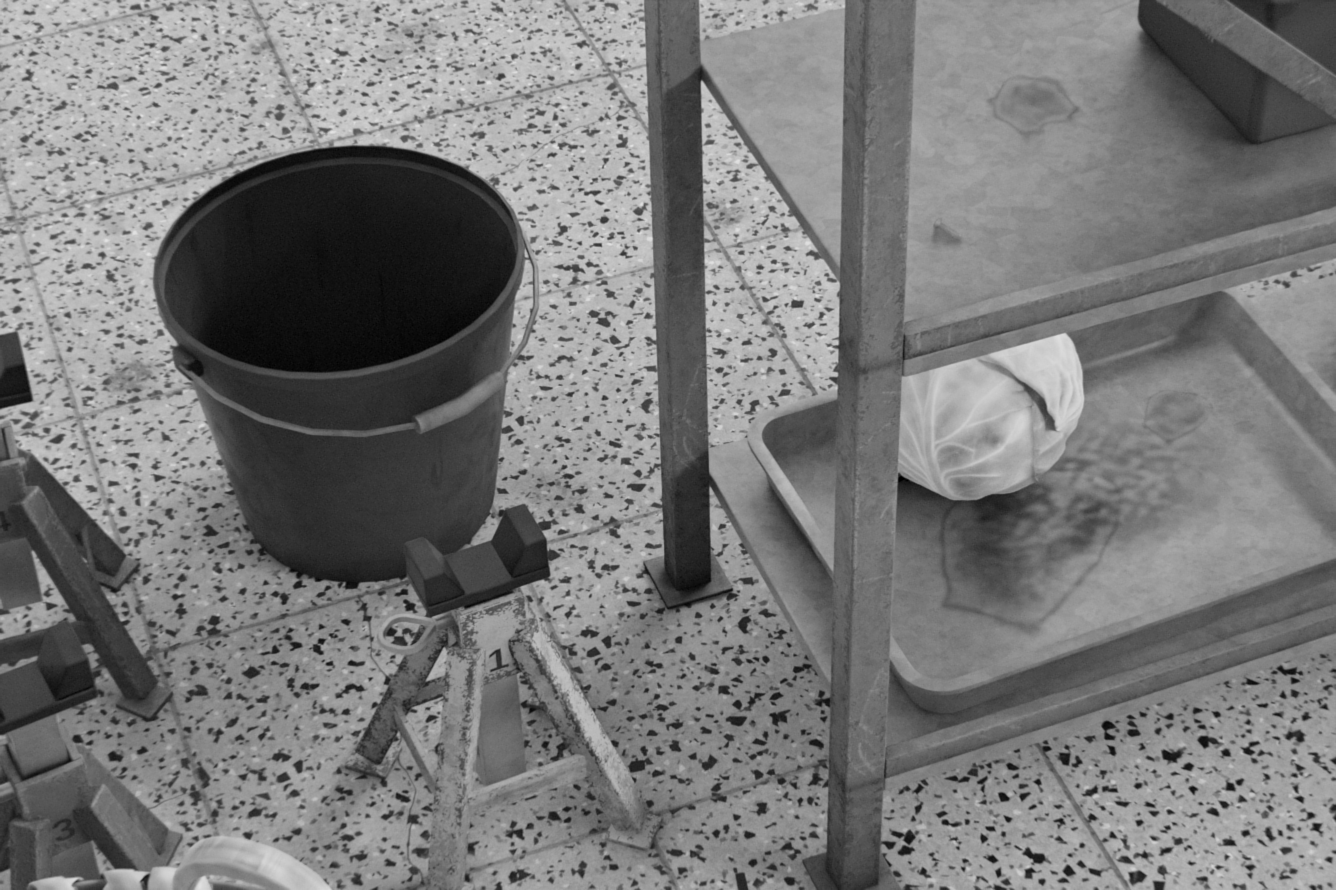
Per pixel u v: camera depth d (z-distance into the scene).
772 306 2.460
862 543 1.732
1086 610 2.009
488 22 2.800
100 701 2.127
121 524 2.272
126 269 2.519
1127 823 2.018
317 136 2.663
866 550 1.737
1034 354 2.003
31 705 1.740
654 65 1.867
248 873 1.515
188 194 2.600
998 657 1.977
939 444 2.007
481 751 1.990
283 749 2.088
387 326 2.318
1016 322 1.655
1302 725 2.084
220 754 2.085
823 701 2.114
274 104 2.704
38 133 2.679
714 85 1.853
